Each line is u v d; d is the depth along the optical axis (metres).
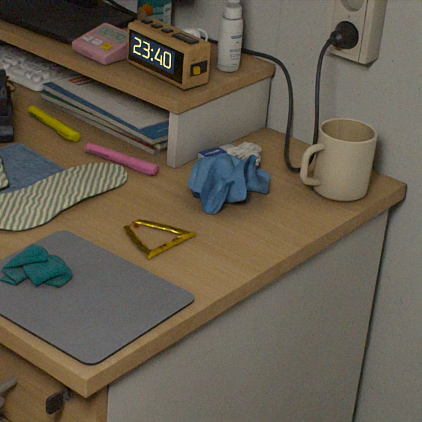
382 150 1.570
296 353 1.491
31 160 1.515
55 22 1.679
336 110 1.600
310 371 1.548
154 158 1.557
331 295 1.510
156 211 1.422
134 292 1.245
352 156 1.441
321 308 1.500
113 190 1.464
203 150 1.571
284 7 1.599
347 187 1.465
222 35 1.560
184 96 1.495
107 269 1.283
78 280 1.258
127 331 1.177
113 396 1.175
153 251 1.323
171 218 1.409
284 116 1.668
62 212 1.402
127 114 1.604
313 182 1.472
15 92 1.727
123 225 1.384
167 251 1.336
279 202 1.468
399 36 1.487
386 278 1.644
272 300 1.379
